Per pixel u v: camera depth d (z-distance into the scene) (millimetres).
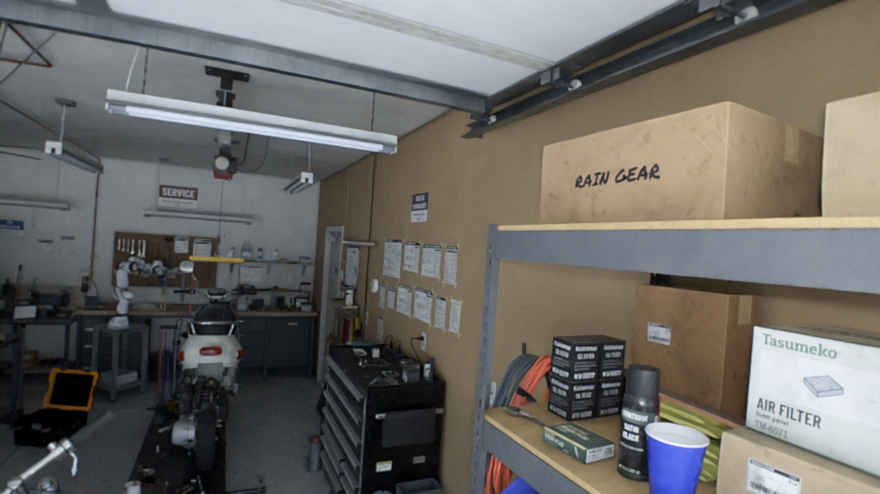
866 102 563
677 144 795
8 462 3399
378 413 2511
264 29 1235
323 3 1069
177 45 1254
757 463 677
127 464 3578
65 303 5338
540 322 1967
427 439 2577
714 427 865
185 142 4487
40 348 5463
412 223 3386
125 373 5067
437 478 2703
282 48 1357
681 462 696
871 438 583
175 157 5452
